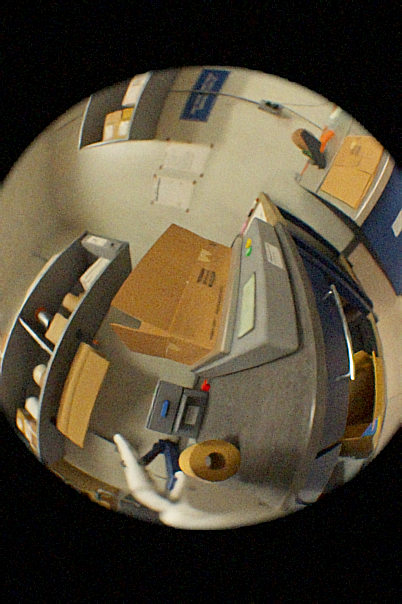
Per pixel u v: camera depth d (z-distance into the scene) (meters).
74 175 0.612
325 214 0.648
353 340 0.432
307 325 0.171
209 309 0.303
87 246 0.694
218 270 0.374
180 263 0.343
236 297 0.287
